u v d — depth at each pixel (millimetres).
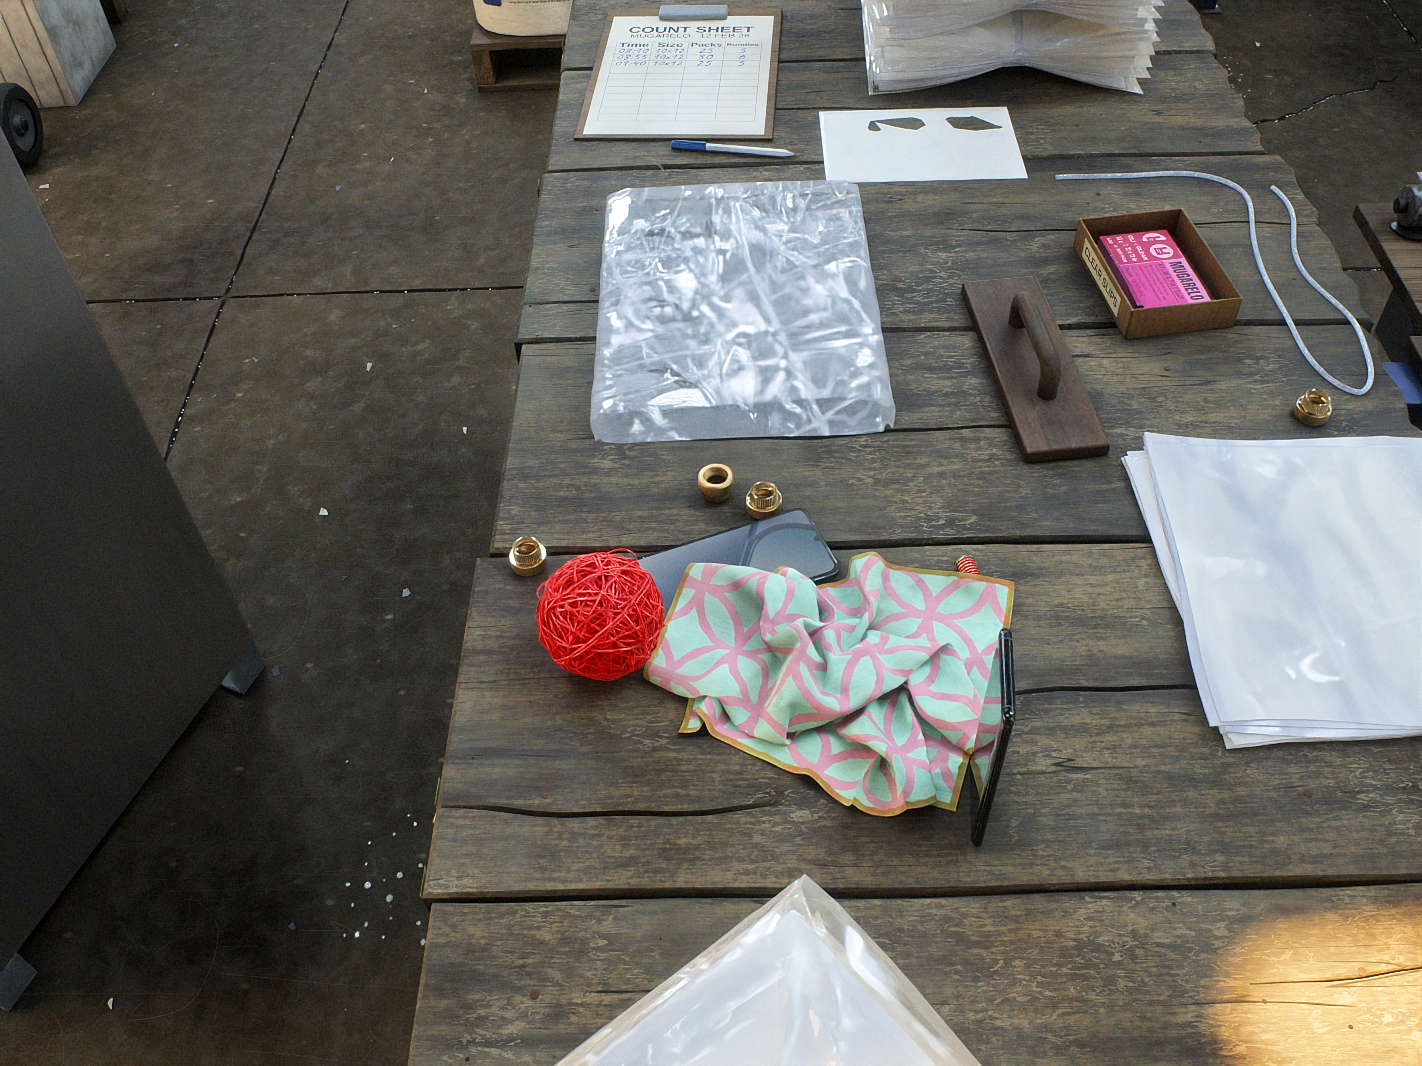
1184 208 1332
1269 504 1033
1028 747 908
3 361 1377
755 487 1062
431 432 2345
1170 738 907
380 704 1947
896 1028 634
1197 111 1459
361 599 2087
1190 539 1011
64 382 1468
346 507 2227
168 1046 1604
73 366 1475
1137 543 1029
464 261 2691
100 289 2690
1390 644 935
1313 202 2711
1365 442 1074
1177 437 1085
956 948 811
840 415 1143
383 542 2169
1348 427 1107
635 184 1403
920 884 841
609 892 850
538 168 2917
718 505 1077
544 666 974
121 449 1585
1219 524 1021
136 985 1660
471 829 883
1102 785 884
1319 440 1079
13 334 1380
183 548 1746
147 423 2398
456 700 957
